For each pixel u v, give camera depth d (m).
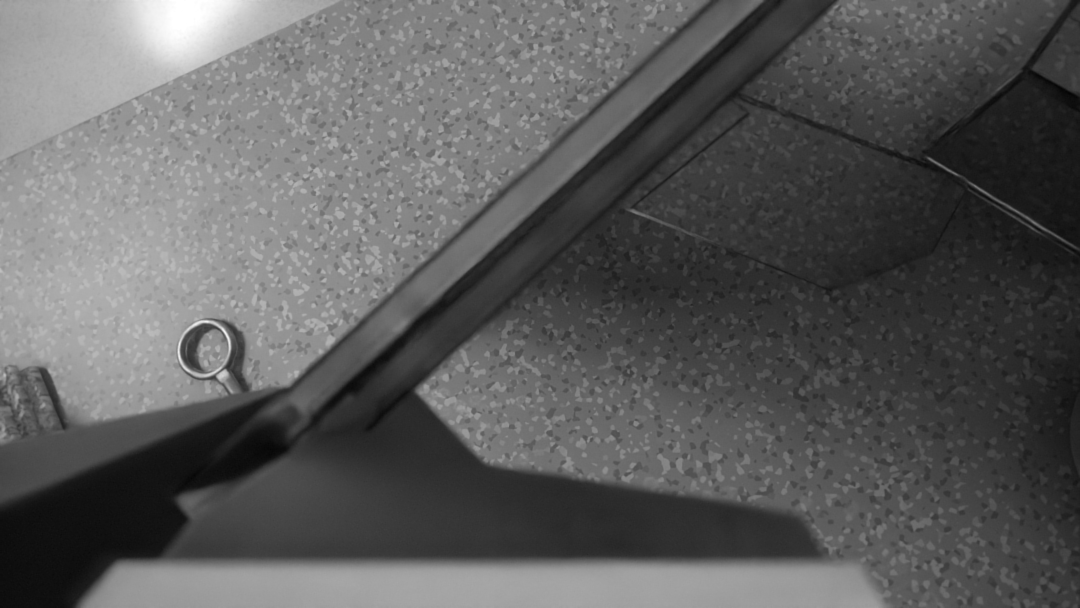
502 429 0.292
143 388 0.312
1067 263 0.276
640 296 0.293
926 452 0.273
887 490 0.272
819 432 0.278
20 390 0.309
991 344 0.275
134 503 0.064
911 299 0.281
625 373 0.290
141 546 0.065
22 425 0.305
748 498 0.278
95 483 0.058
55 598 0.054
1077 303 0.274
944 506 0.269
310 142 0.319
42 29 1.409
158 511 0.068
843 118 0.294
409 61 0.319
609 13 0.311
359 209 0.312
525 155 0.307
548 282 0.298
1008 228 0.280
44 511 0.053
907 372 0.277
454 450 0.062
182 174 0.324
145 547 0.065
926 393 0.276
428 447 0.063
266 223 0.316
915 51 0.294
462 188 0.308
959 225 0.283
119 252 0.323
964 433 0.272
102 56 1.385
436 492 0.050
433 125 0.314
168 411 0.082
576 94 0.308
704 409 0.284
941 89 0.291
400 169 0.313
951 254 0.281
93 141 0.332
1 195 0.333
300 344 0.307
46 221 0.329
